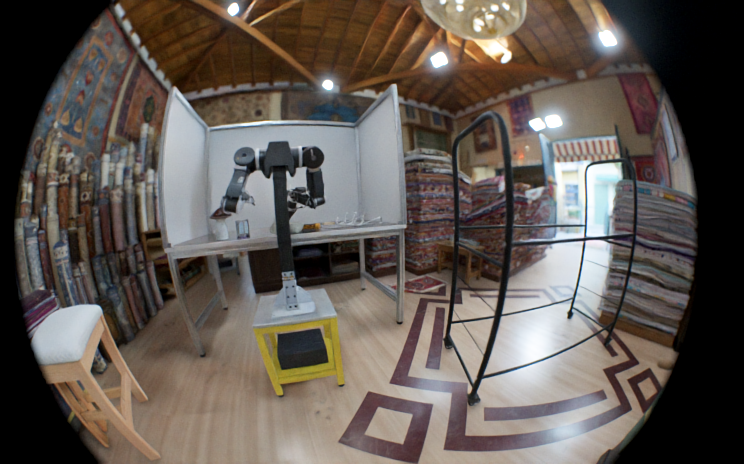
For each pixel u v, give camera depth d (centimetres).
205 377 83.4
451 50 321.0
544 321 111.9
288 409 73.4
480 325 131.5
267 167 78.0
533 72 239.7
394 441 55.7
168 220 93.4
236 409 67.0
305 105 423.2
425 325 144.6
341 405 78.0
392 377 95.7
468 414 61.6
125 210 132.1
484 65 289.9
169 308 159.7
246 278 272.6
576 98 205.4
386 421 67.0
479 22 76.0
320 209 201.2
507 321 127.7
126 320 90.2
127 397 30.4
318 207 200.3
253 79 353.9
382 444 54.8
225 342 122.4
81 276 54.4
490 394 69.0
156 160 225.6
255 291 218.6
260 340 74.5
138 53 96.9
